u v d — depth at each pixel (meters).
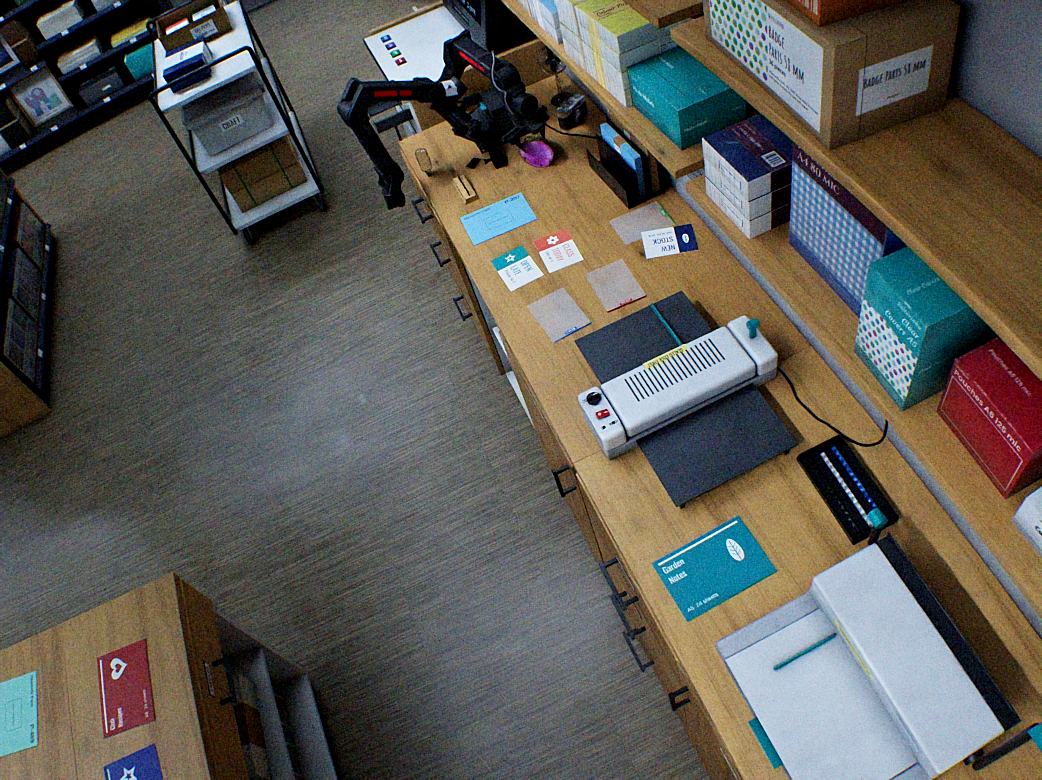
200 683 1.712
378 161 2.338
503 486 2.862
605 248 2.182
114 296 4.063
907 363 1.056
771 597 1.526
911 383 1.072
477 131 2.411
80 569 3.049
